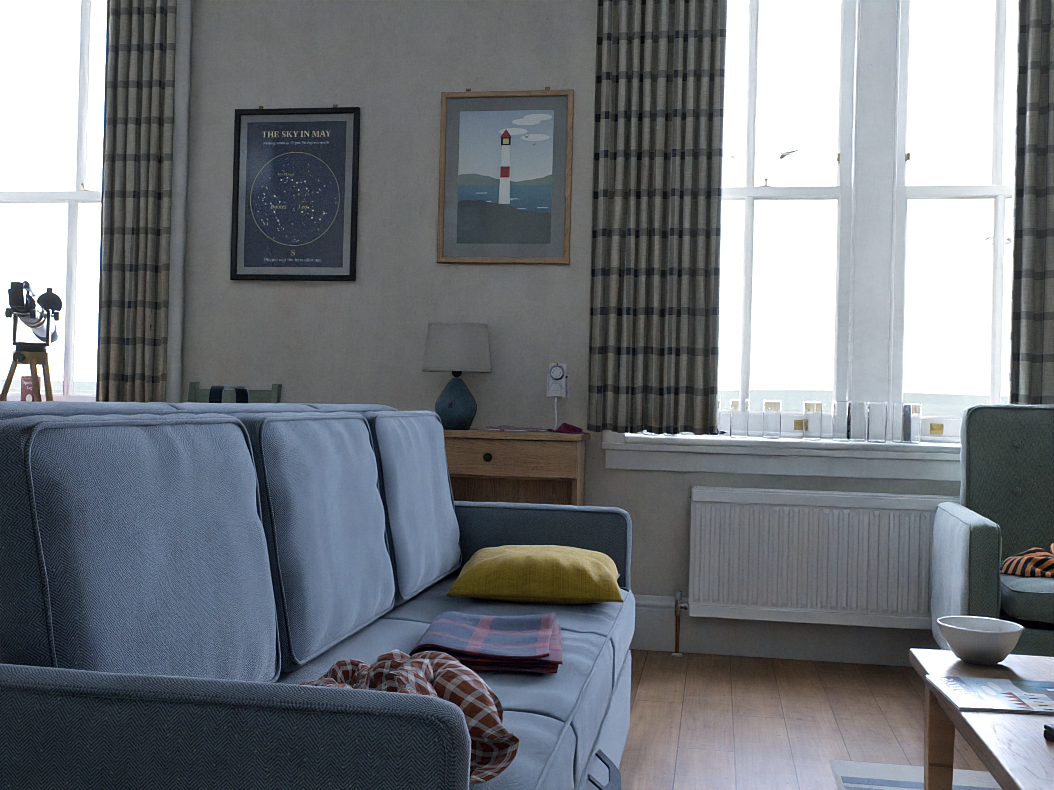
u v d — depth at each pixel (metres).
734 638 4.082
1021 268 3.881
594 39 4.211
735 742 3.024
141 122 4.361
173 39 4.343
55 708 1.053
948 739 2.146
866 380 4.289
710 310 4.028
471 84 4.289
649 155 4.066
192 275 4.471
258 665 1.607
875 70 4.296
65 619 1.194
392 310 4.332
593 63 4.211
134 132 4.363
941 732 2.148
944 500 3.856
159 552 1.399
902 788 2.673
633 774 2.741
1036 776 1.458
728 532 3.978
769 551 3.963
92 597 1.230
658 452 4.139
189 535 1.486
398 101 4.336
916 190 4.286
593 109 4.209
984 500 3.665
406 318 4.322
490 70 4.277
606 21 4.090
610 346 4.077
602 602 2.487
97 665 1.219
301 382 4.390
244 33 4.445
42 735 1.049
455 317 4.290
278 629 1.773
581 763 1.764
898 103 4.352
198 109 4.474
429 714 1.004
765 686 3.641
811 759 2.895
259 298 4.423
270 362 4.412
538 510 2.963
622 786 2.653
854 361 4.297
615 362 4.115
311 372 4.384
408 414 2.660
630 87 4.120
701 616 3.990
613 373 4.076
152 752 1.034
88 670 1.207
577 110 4.219
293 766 1.008
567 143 4.203
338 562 1.994
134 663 1.286
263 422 1.808
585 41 4.217
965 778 2.758
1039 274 3.876
